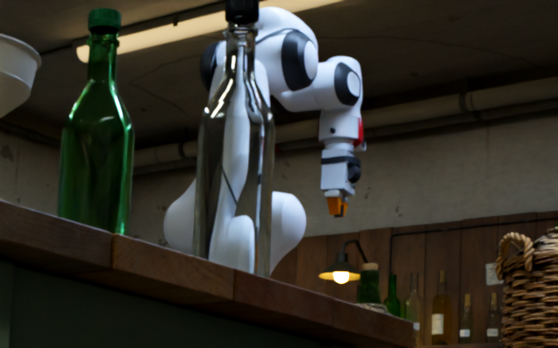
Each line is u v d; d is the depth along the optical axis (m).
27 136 5.884
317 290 5.586
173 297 1.104
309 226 5.702
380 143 5.525
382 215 5.473
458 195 5.257
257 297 1.131
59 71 5.331
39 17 4.767
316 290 5.589
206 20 4.557
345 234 5.532
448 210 5.277
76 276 1.037
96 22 1.348
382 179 5.496
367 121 5.323
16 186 5.903
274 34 2.489
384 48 4.855
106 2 4.589
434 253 5.250
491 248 5.094
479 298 5.099
